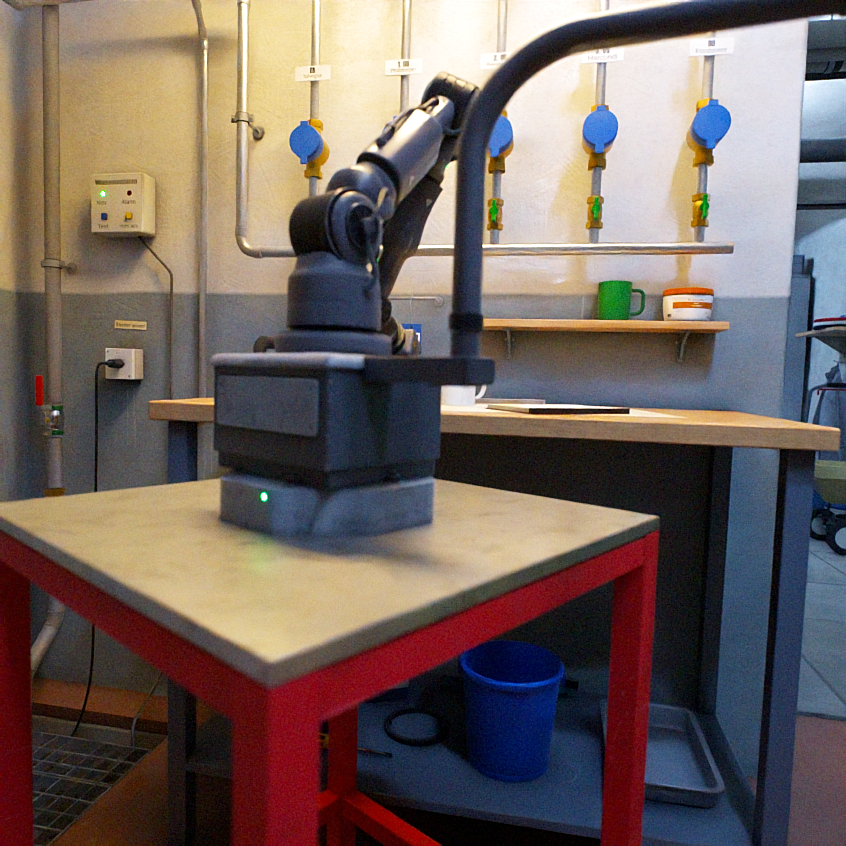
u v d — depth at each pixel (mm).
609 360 1546
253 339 1725
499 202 1469
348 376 603
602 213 1528
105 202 1716
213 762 1237
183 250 1748
